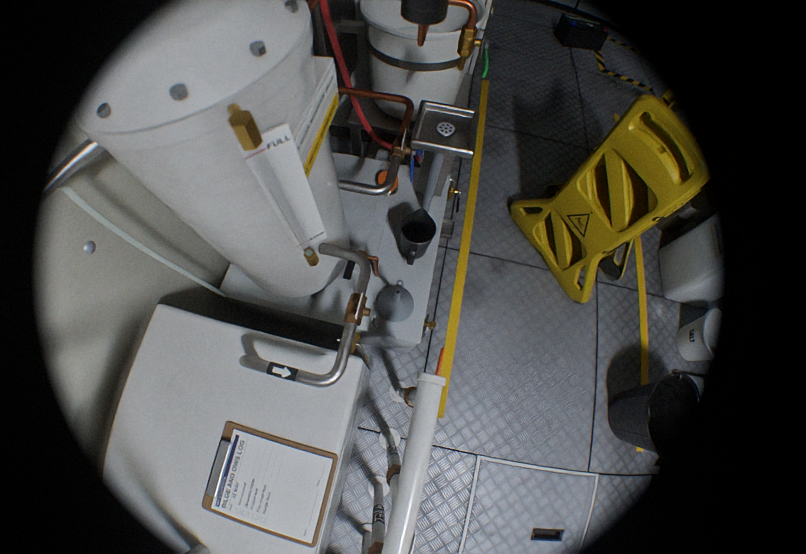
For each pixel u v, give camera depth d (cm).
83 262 45.2
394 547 38.0
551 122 161.8
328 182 47.8
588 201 95.7
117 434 51.3
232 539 45.6
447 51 71.7
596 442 104.2
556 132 159.1
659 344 117.0
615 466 100.5
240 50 23.7
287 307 81.3
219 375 56.0
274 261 52.7
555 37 195.5
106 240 49.2
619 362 114.9
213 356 57.2
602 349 117.0
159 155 26.7
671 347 116.3
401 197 93.6
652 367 113.6
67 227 40.8
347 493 100.0
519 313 122.9
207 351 57.6
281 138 28.0
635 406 91.9
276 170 31.1
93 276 47.8
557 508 96.4
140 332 61.7
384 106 94.1
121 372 57.6
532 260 131.3
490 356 116.9
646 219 78.3
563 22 182.5
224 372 56.2
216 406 53.9
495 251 132.9
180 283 72.2
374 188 60.2
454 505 98.2
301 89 31.1
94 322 49.4
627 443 103.3
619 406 101.7
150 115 22.9
